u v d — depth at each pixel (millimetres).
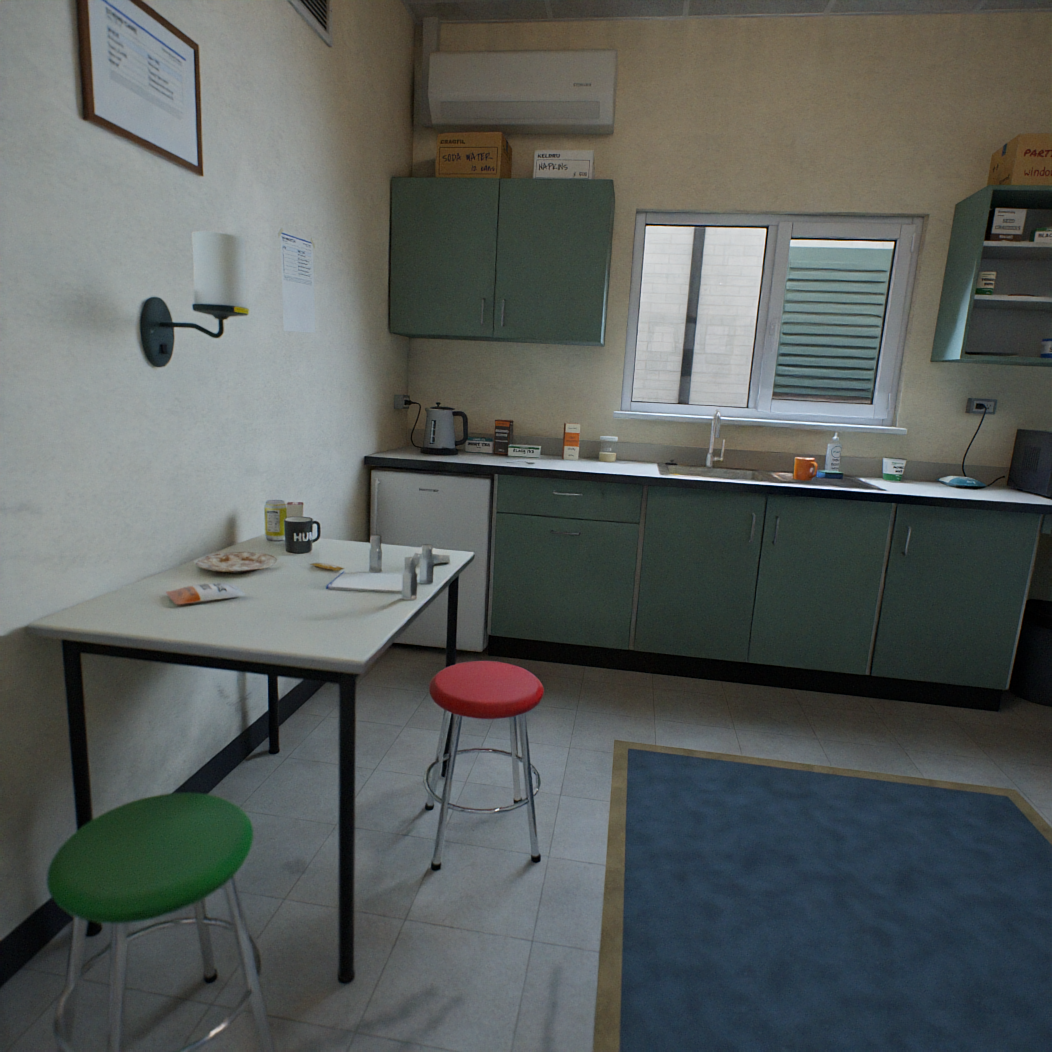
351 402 2977
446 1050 1360
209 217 1919
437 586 1816
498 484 3114
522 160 3397
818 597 2989
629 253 3399
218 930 1620
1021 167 2844
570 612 3172
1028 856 2043
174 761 1965
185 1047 1151
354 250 2880
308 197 2460
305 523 2055
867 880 1903
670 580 3074
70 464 1515
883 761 2549
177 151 1752
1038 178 2839
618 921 1707
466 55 3171
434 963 1561
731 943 1658
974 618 2907
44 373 1429
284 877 1801
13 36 1300
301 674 1385
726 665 3167
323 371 2689
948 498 2798
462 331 3264
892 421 3407
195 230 1865
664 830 2072
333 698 2810
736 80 3193
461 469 3085
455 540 3181
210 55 1867
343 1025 1401
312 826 2010
